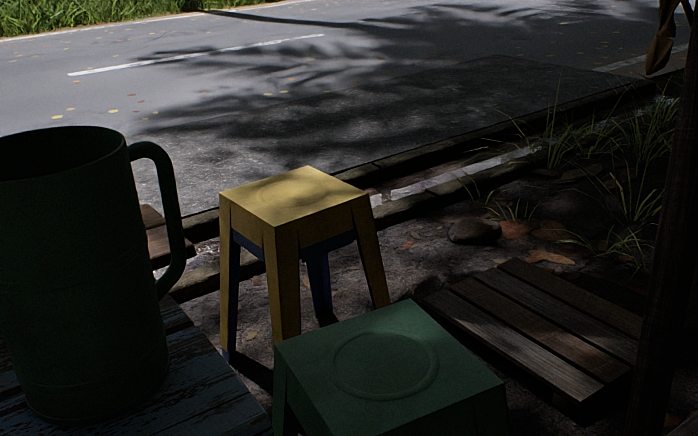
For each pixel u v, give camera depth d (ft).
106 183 1.337
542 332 5.281
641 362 3.551
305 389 2.948
